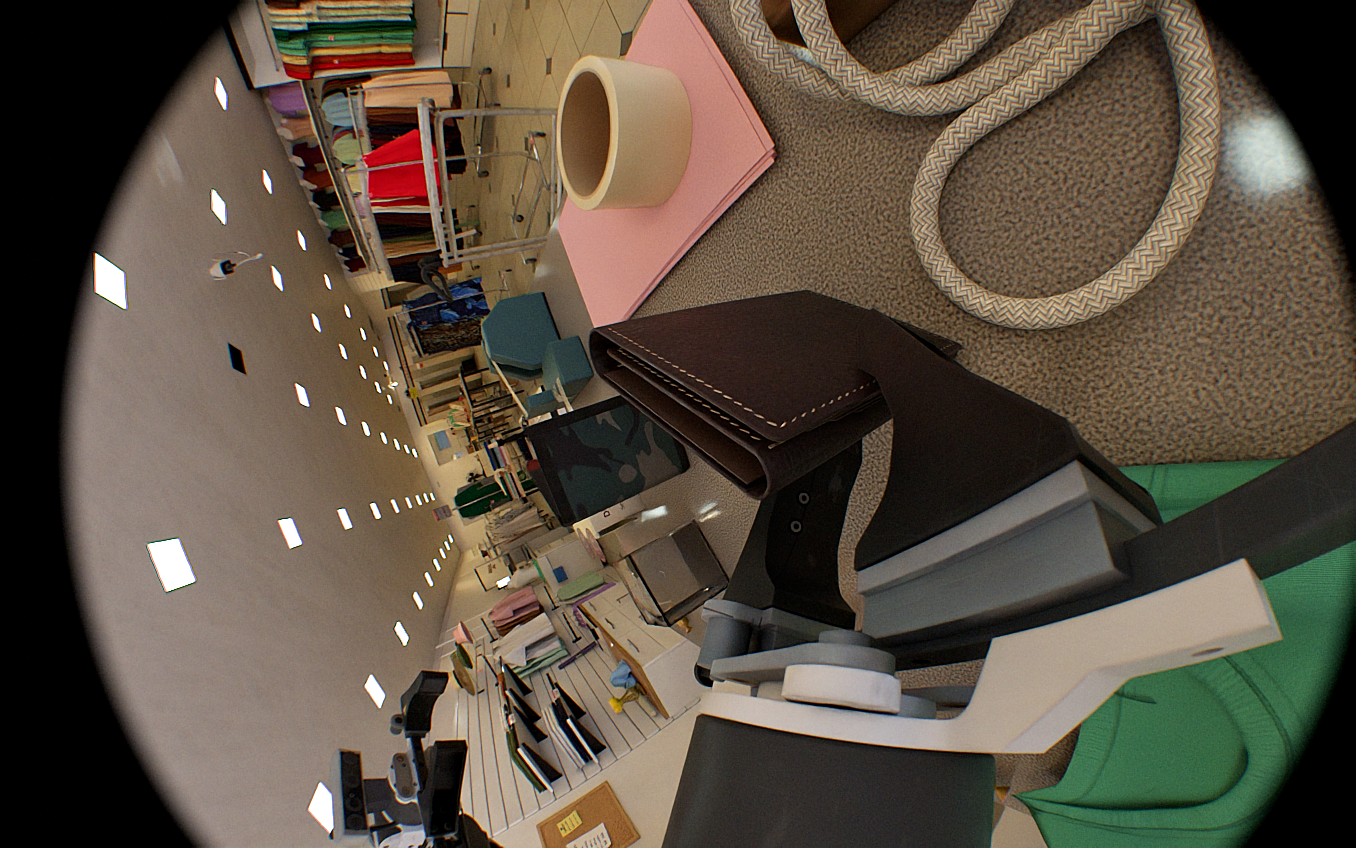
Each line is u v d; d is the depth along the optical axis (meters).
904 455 0.065
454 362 10.262
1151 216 0.071
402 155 1.659
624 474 0.309
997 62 0.077
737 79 0.152
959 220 0.119
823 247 0.168
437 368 10.038
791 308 0.151
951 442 0.054
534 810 1.503
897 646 0.057
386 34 2.211
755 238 0.197
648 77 0.163
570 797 1.582
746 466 0.095
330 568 2.257
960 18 0.082
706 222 0.211
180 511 0.926
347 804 0.192
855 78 0.098
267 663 1.143
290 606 1.545
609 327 0.124
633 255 0.280
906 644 0.055
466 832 0.284
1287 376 0.054
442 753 0.224
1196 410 0.078
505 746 2.042
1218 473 0.072
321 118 2.860
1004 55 0.074
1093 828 0.115
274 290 2.471
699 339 0.116
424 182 1.762
